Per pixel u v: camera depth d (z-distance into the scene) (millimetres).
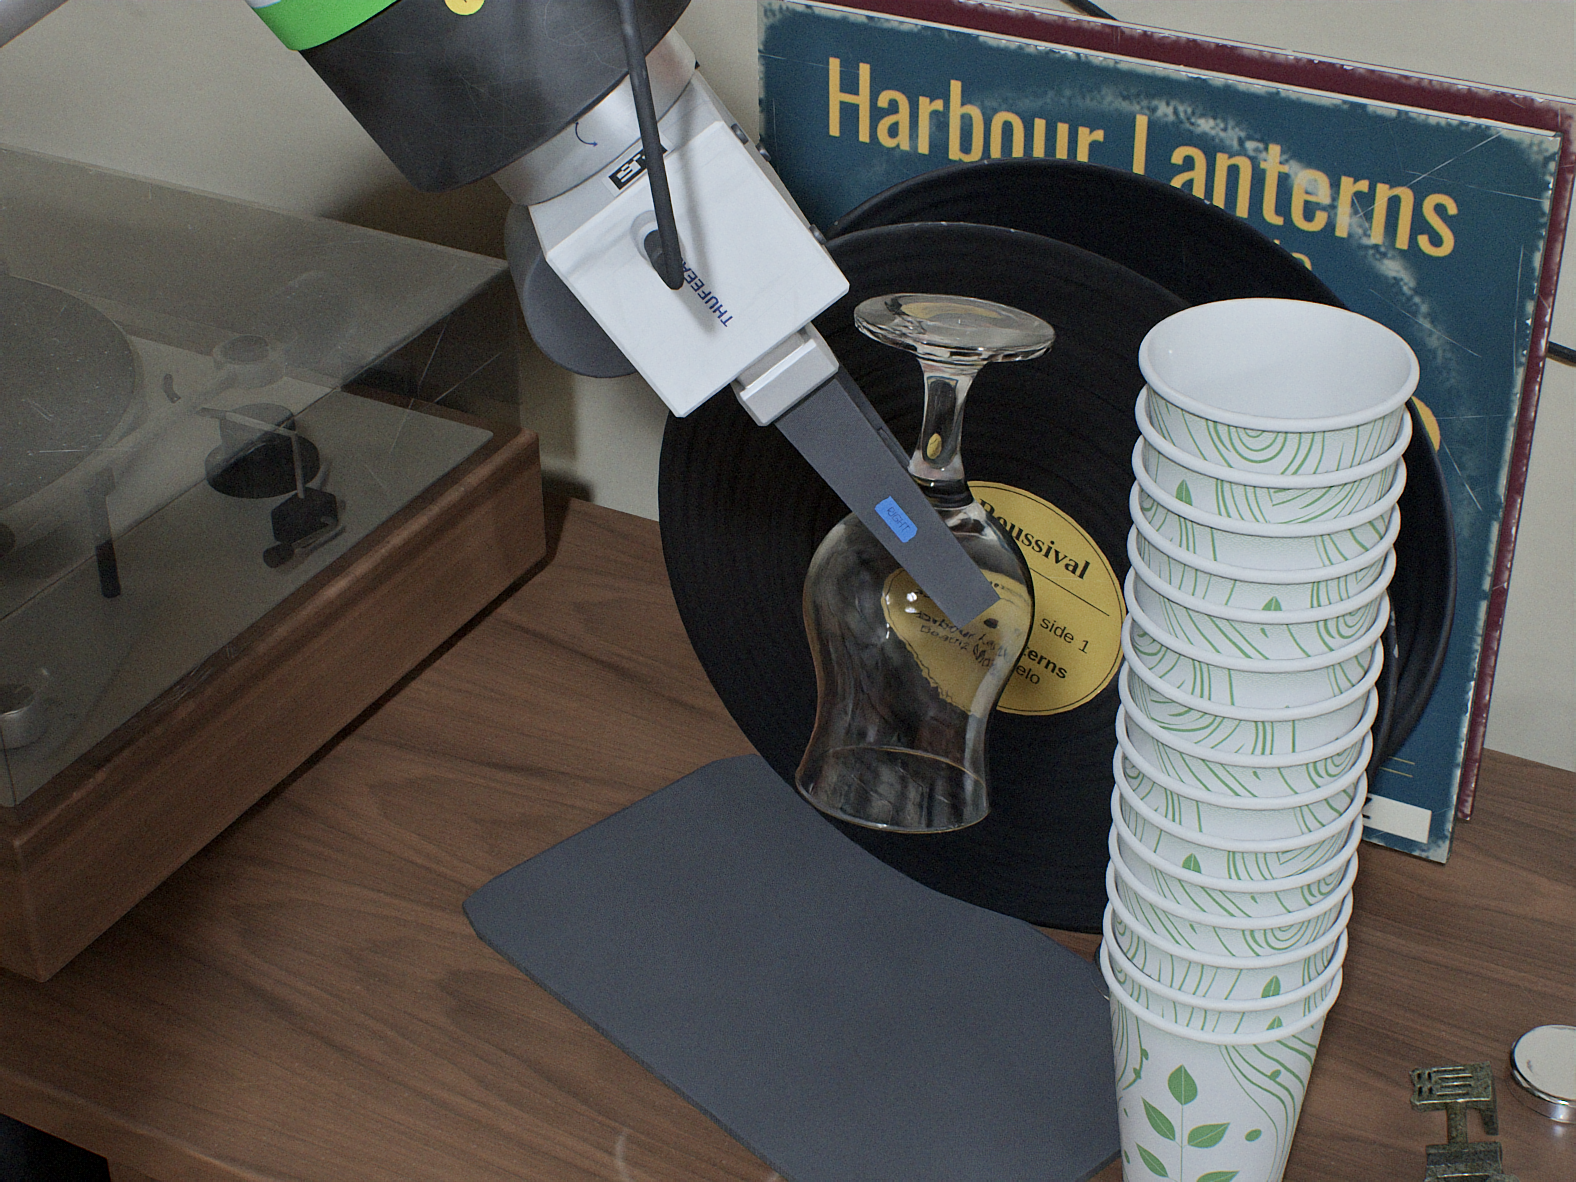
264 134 1429
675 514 1049
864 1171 946
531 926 1064
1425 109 928
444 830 1125
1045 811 1031
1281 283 947
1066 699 999
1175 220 955
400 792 1148
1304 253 971
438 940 1063
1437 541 967
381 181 1405
